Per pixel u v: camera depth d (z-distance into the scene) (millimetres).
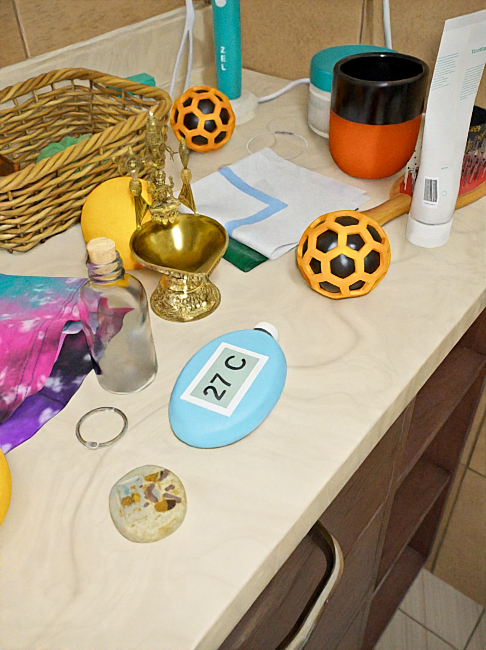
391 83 515
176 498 318
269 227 512
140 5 732
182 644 276
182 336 428
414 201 486
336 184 578
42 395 387
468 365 762
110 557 307
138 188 417
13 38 627
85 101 638
